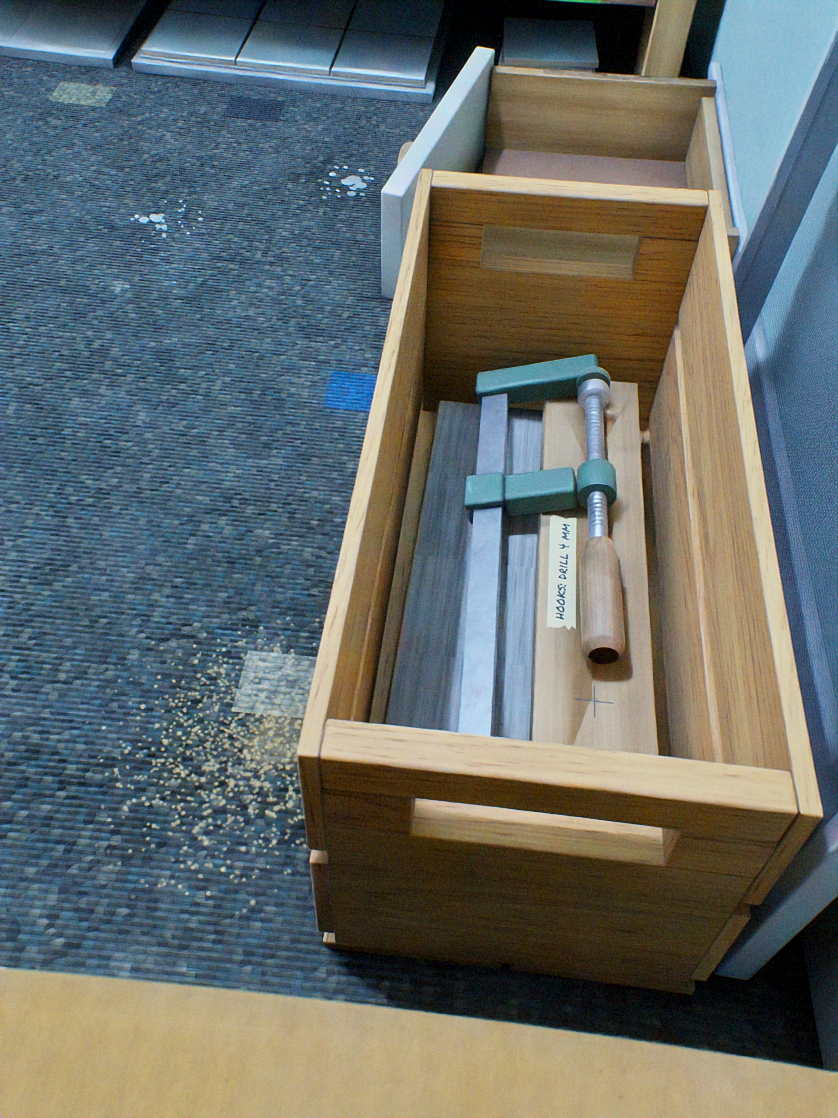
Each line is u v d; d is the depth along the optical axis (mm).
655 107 965
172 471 718
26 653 612
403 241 822
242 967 496
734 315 540
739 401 494
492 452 647
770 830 362
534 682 535
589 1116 203
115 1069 206
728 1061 211
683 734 532
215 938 504
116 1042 209
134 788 556
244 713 588
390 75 1087
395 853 412
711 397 547
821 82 541
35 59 1113
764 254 604
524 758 360
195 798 553
